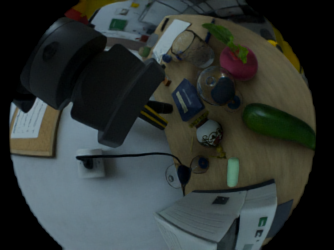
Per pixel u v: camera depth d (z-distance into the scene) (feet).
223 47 0.405
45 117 0.410
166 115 1.194
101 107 0.211
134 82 0.235
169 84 1.085
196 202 0.502
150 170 0.966
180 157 0.995
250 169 0.368
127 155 0.579
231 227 0.239
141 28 4.726
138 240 0.441
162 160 1.097
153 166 1.006
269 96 0.236
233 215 0.194
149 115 0.363
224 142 0.566
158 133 1.250
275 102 0.204
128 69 0.208
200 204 0.452
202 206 0.417
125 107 0.250
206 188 0.676
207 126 0.513
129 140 1.004
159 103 0.953
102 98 0.202
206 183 0.684
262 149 0.309
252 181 0.332
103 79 0.180
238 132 0.470
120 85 0.218
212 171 0.644
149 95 0.281
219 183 0.571
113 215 0.527
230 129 0.523
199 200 0.516
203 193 0.609
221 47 0.420
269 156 0.255
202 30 0.481
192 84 0.717
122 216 0.565
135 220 0.596
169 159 1.151
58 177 0.377
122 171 0.813
